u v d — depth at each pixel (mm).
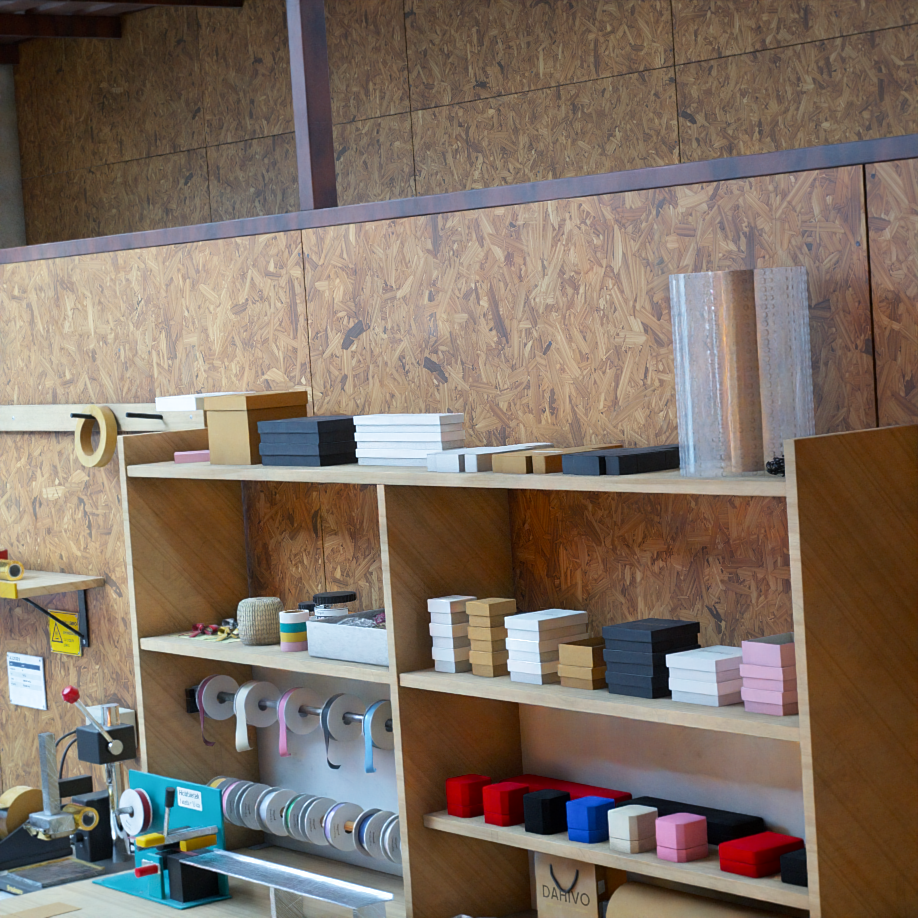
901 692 2840
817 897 2758
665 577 3254
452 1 7329
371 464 3522
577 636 3228
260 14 8153
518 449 3269
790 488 2731
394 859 3534
